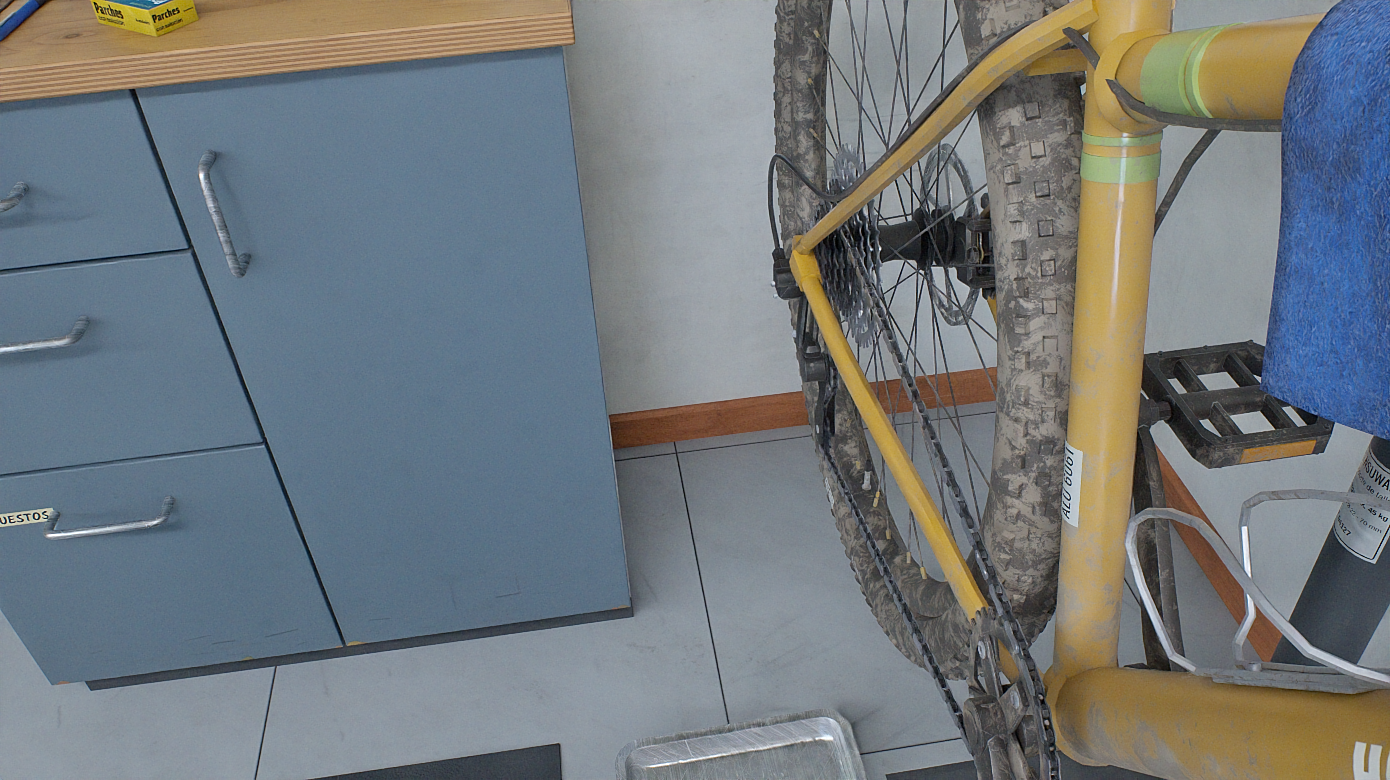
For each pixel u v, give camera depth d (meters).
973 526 0.660
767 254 1.670
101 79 0.916
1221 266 1.473
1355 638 0.862
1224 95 0.398
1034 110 0.577
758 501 1.743
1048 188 0.577
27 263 1.030
